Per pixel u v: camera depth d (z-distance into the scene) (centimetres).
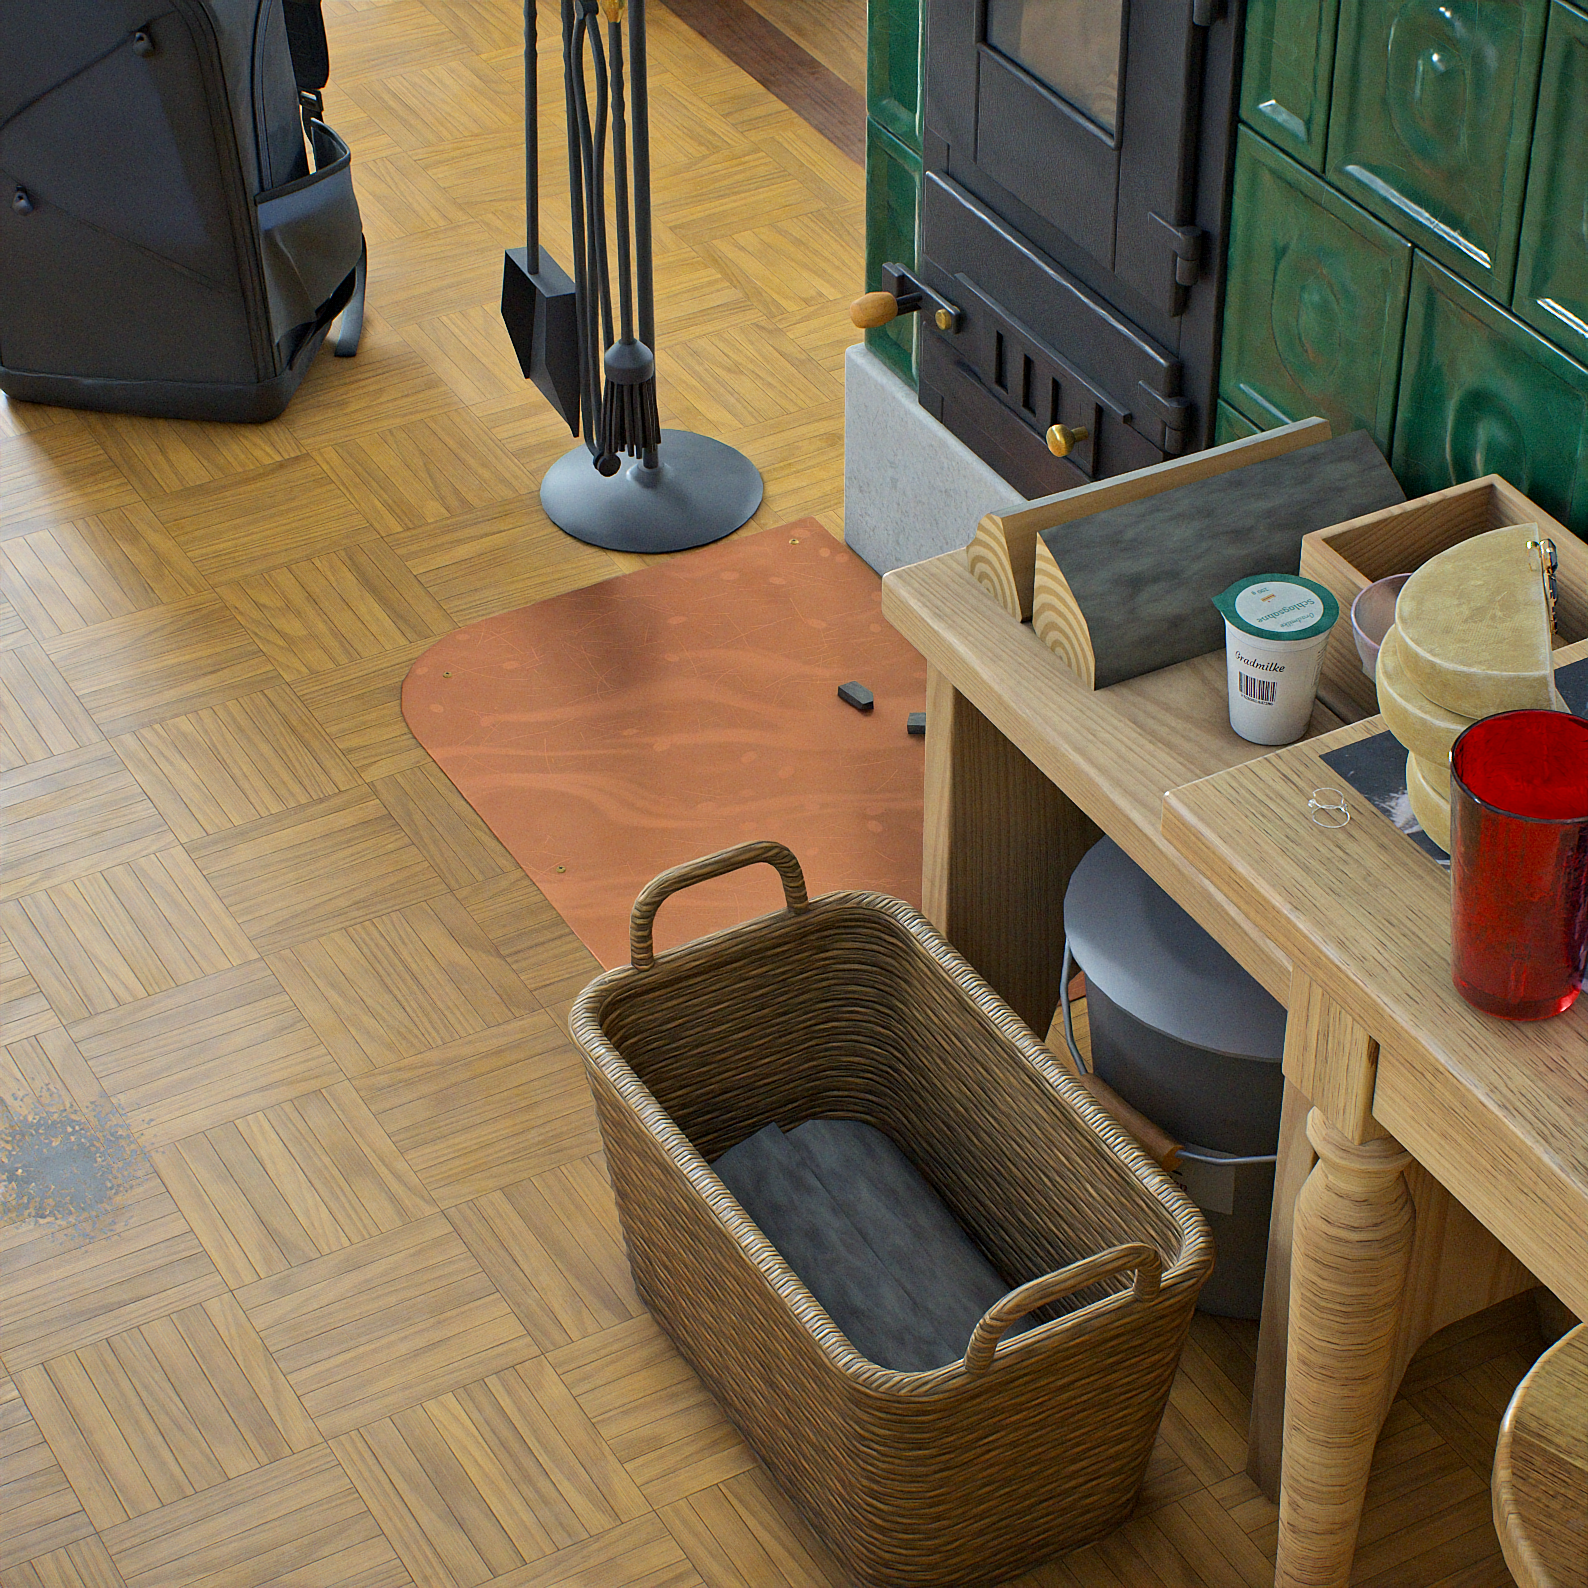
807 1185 251.3
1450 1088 166.7
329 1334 259.0
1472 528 243.8
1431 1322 244.0
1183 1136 248.8
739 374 357.7
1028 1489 235.2
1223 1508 246.2
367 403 354.0
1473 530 244.0
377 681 319.0
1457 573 177.3
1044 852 264.6
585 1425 252.3
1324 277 258.5
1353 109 249.2
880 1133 259.0
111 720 314.9
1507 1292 246.5
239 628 325.3
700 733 312.7
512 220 381.3
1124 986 244.6
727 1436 251.4
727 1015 258.1
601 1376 255.8
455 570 332.1
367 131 396.5
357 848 301.2
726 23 415.8
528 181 326.1
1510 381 243.5
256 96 334.6
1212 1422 252.2
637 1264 258.9
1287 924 174.9
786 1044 261.7
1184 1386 254.8
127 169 332.7
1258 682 231.2
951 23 287.5
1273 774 182.7
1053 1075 243.9
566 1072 280.0
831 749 310.9
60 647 323.2
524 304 339.5
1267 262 264.4
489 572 331.8
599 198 316.8
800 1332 227.1
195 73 325.5
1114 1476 239.8
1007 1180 252.2
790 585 329.6
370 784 307.8
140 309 343.7
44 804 305.9
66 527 337.8
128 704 316.6
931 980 255.1
